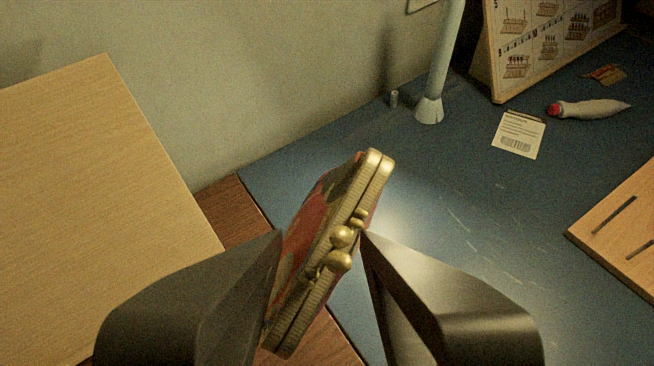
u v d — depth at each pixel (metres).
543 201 0.575
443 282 0.087
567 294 0.485
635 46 0.805
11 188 0.380
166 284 0.084
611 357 0.437
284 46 0.557
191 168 0.612
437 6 0.703
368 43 0.660
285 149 0.672
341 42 0.620
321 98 0.684
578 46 0.787
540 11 0.695
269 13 0.505
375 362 0.447
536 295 0.486
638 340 0.447
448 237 0.545
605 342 0.447
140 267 0.470
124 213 0.441
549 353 0.443
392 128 0.690
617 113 0.683
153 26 0.429
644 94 0.711
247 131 0.630
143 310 0.071
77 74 0.379
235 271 0.094
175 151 0.569
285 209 0.591
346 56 0.649
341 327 0.484
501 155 0.636
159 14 0.424
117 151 0.418
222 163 0.646
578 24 0.764
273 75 0.582
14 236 0.394
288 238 0.158
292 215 0.583
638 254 0.497
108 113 0.403
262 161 0.657
